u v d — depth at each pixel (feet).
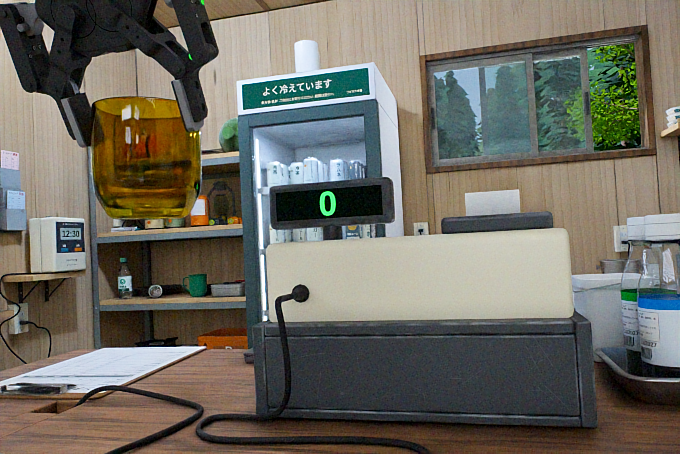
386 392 1.682
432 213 8.773
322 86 7.004
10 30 1.180
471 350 1.620
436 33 8.817
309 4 9.384
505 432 1.572
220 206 9.114
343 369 1.719
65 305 8.128
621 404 1.770
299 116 7.064
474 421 1.614
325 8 9.308
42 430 1.812
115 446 1.624
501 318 1.663
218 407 1.972
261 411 1.786
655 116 7.976
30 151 7.652
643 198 7.994
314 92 7.030
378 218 1.824
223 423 1.787
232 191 9.190
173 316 9.928
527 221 1.681
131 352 3.123
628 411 1.699
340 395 1.719
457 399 1.627
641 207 7.998
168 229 8.317
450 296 1.703
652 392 1.736
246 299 7.199
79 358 3.021
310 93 7.043
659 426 1.557
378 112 6.927
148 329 9.886
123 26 1.132
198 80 1.236
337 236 1.877
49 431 1.797
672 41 7.940
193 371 2.588
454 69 8.816
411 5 8.931
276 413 1.686
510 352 1.592
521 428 1.598
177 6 1.117
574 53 8.427
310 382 1.746
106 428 1.798
